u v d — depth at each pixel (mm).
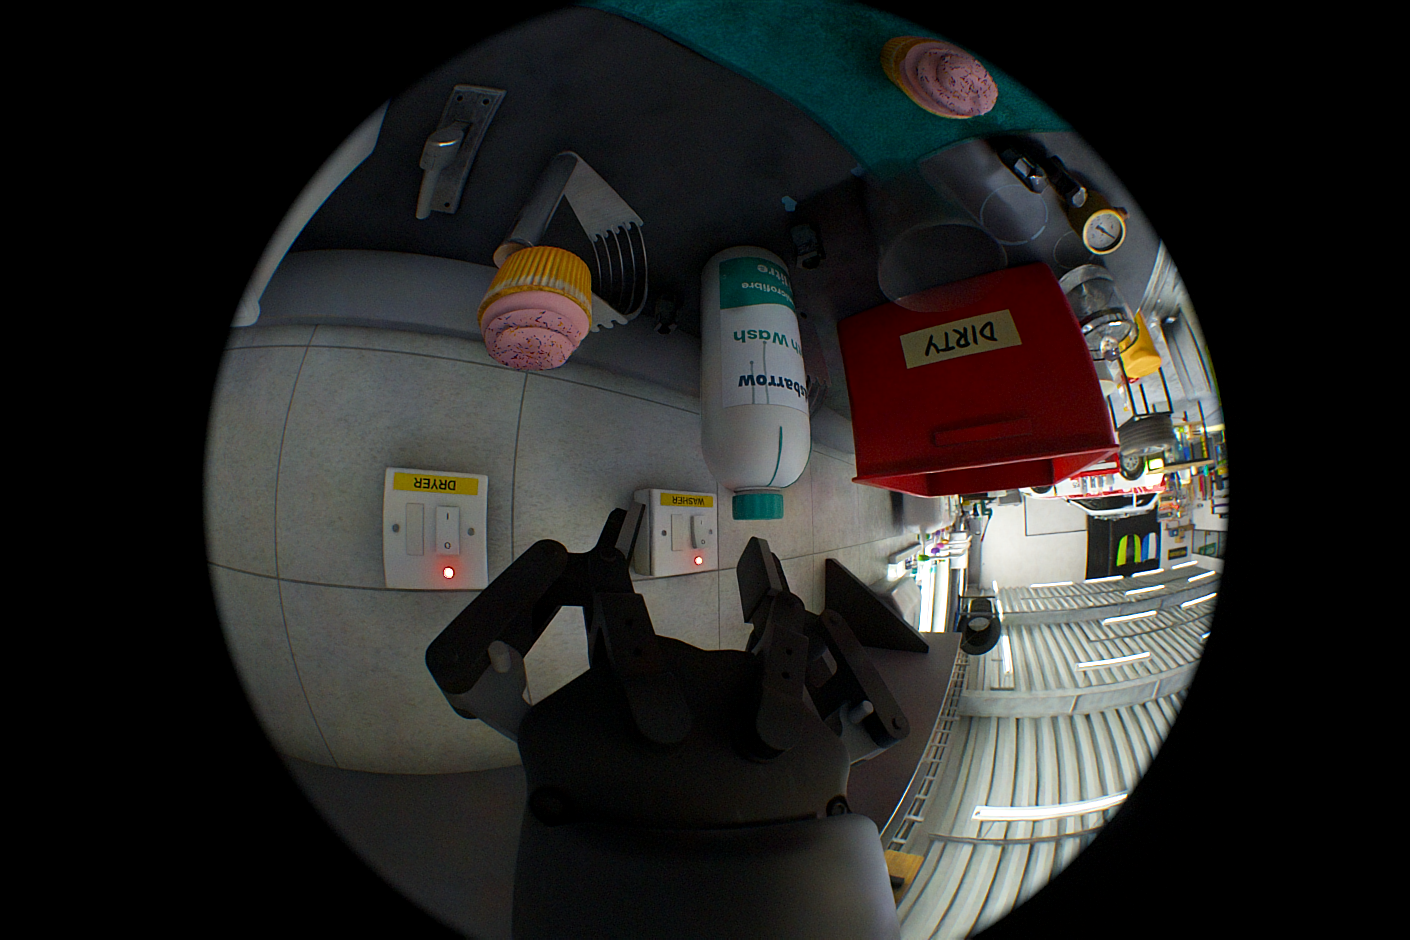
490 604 65
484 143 76
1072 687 1748
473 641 54
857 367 320
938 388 251
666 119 100
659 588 347
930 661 410
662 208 184
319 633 92
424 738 140
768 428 209
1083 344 124
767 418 209
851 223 188
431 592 184
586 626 96
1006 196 94
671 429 377
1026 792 863
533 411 263
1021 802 808
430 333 185
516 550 244
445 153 54
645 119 98
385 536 139
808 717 71
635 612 78
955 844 810
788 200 174
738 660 83
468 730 175
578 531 289
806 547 569
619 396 330
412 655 159
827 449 664
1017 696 2073
